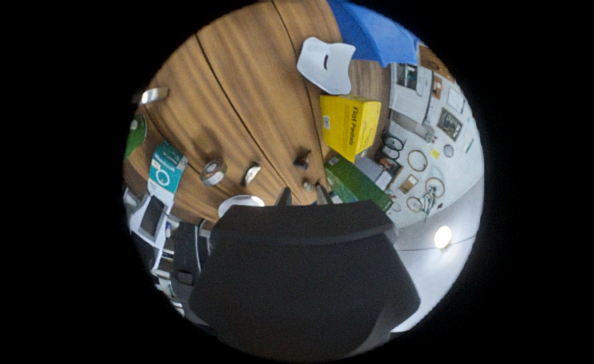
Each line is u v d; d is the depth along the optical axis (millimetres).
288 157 272
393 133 2080
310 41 82
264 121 179
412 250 1418
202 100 85
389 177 1743
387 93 1187
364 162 2072
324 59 127
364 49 158
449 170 748
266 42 65
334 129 221
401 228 3313
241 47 54
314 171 371
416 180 1955
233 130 156
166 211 129
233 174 213
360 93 994
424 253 879
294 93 167
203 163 152
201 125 110
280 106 174
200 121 105
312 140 275
